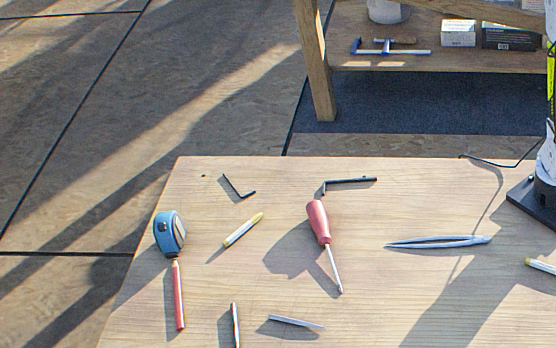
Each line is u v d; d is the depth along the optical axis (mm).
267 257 1180
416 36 2749
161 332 1078
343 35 2750
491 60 2648
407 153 2611
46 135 2673
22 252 2287
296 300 1123
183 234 1184
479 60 2647
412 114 2776
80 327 2083
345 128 2715
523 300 1131
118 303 1112
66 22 3233
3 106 2802
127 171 2536
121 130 2690
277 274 1157
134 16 3253
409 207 1260
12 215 2400
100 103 2804
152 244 1195
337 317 1103
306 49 2472
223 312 1105
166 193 1276
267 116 2746
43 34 3167
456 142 2656
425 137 2672
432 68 2620
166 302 1115
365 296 1131
